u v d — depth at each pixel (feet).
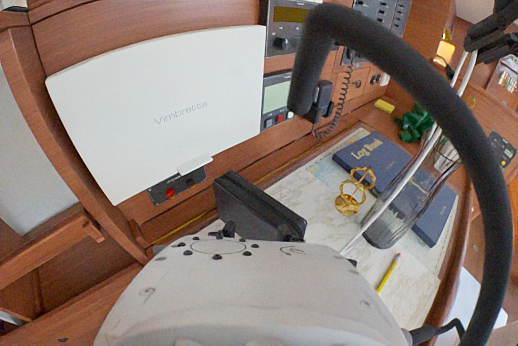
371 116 2.165
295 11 0.828
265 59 0.997
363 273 0.917
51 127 0.383
